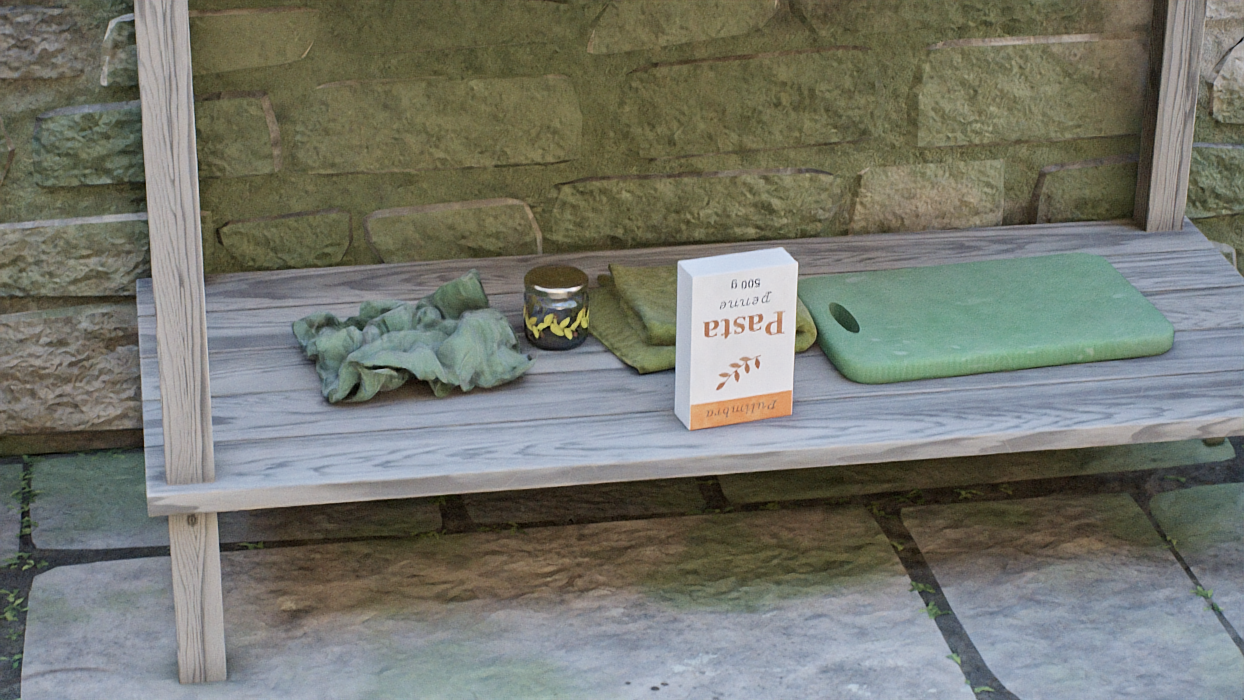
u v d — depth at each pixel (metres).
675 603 3.127
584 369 3.124
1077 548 3.252
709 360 2.960
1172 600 3.147
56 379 3.393
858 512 3.327
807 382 3.099
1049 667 3.014
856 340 3.134
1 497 3.336
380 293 3.306
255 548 3.233
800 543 3.255
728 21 3.356
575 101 3.372
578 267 3.382
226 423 2.993
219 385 3.076
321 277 3.346
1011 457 3.459
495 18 3.304
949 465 3.437
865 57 3.409
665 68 3.372
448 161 3.371
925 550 3.245
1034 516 3.322
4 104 3.250
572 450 2.944
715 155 3.437
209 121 3.289
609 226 3.440
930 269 3.318
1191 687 2.982
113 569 3.183
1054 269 3.322
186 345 2.800
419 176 3.379
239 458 2.920
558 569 3.193
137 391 3.419
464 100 3.342
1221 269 3.397
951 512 3.329
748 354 2.973
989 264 3.333
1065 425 3.010
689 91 3.388
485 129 3.360
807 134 3.440
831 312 3.235
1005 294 3.254
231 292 3.304
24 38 3.210
